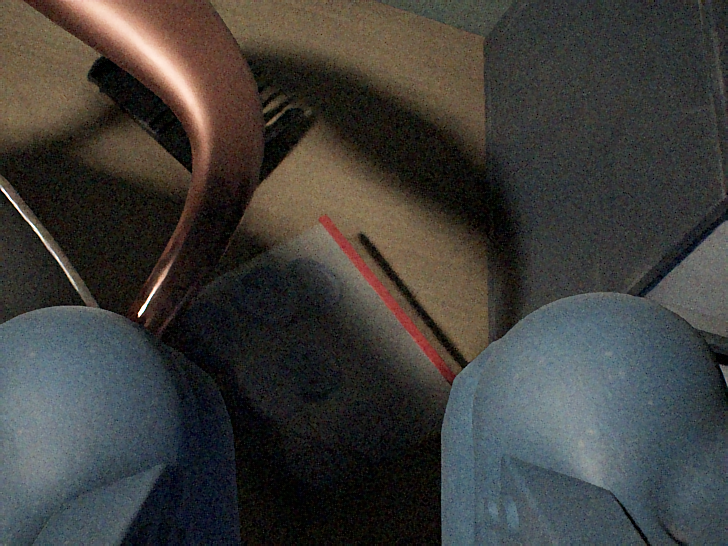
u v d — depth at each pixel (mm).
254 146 330
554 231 466
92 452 112
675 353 114
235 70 335
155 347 117
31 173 452
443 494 125
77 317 116
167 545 113
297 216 483
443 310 488
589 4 483
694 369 114
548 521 107
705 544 108
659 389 112
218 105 329
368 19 538
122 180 464
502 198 505
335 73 519
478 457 118
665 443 112
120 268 448
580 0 490
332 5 534
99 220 454
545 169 482
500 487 116
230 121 329
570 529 106
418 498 450
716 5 417
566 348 113
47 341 114
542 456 113
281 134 497
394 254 491
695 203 398
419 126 522
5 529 110
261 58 509
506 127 517
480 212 514
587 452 111
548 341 114
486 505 118
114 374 113
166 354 118
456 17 555
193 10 338
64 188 454
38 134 460
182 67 331
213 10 343
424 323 482
